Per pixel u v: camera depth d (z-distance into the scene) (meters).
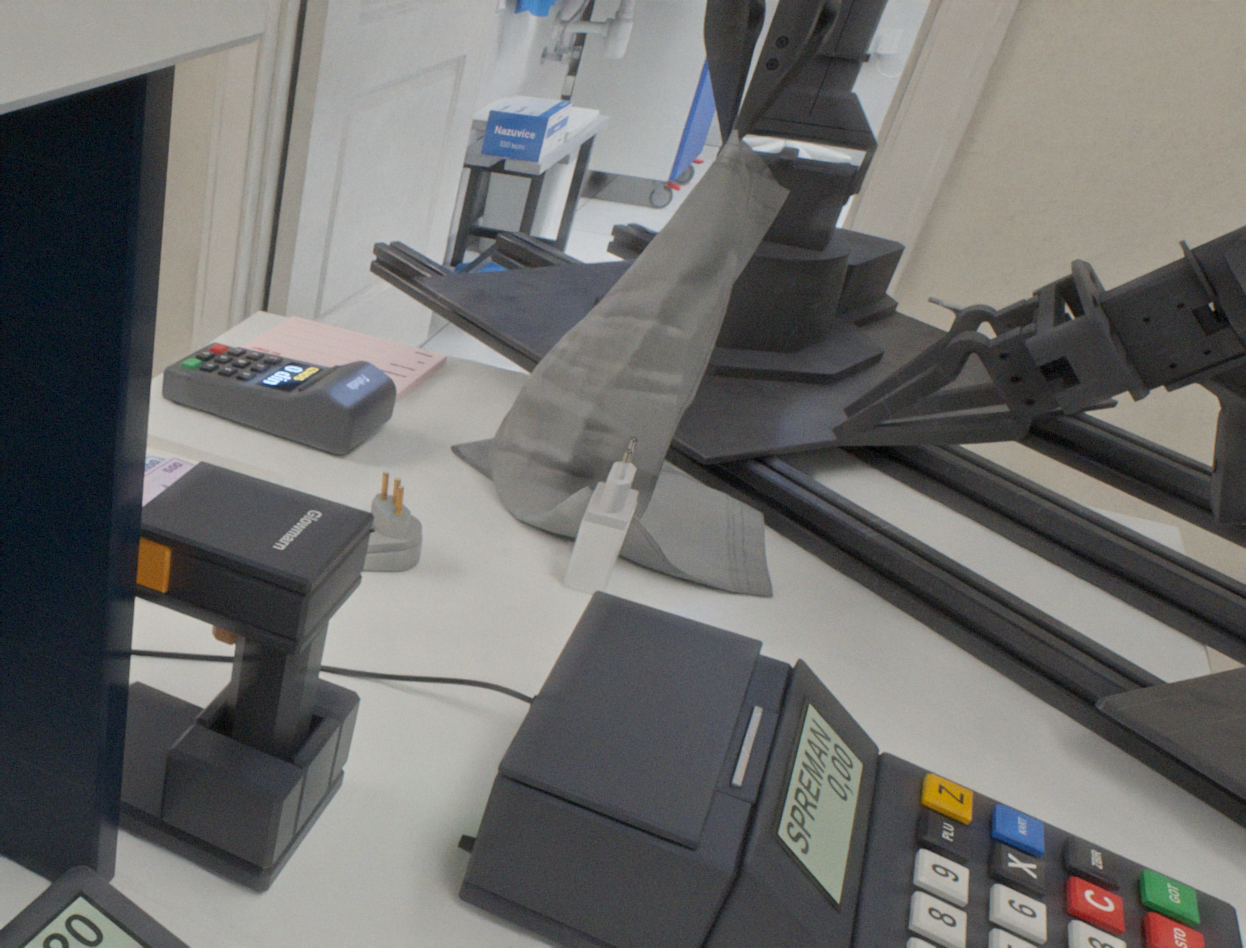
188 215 2.185
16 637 0.467
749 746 0.494
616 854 0.463
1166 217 1.451
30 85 0.257
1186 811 0.582
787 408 0.880
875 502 0.839
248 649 0.499
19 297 0.389
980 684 0.664
